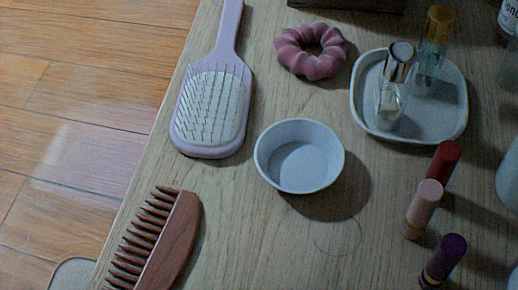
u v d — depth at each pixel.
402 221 0.425
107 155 1.468
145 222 0.499
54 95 1.665
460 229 0.413
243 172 0.514
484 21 0.571
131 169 1.420
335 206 0.464
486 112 0.487
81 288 0.764
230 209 0.489
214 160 0.531
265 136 0.513
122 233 0.496
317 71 0.559
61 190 1.417
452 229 0.415
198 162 0.534
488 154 0.455
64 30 1.867
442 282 0.371
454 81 0.519
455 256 0.340
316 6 0.647
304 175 0.491
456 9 0.595
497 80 0.510
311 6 0.649
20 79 1.743
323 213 0.463
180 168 0.534
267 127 0.545
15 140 1.569
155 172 0.537
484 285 0.371
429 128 0.490
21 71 1.767
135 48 1.737
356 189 0.471
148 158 0.550
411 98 0.521
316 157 0.502
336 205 0.465
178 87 0.609
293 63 0.573
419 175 0.462
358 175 0.480
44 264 1.270
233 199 0.496
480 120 0.483
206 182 0.516
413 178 0.462
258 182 0.502
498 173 0.426
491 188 0.430
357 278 0.411
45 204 1.395
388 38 0.590
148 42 1.744
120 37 1.787
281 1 0.671
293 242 0.450
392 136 0.485
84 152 1.491
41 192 1.424
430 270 0.368
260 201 0.488
